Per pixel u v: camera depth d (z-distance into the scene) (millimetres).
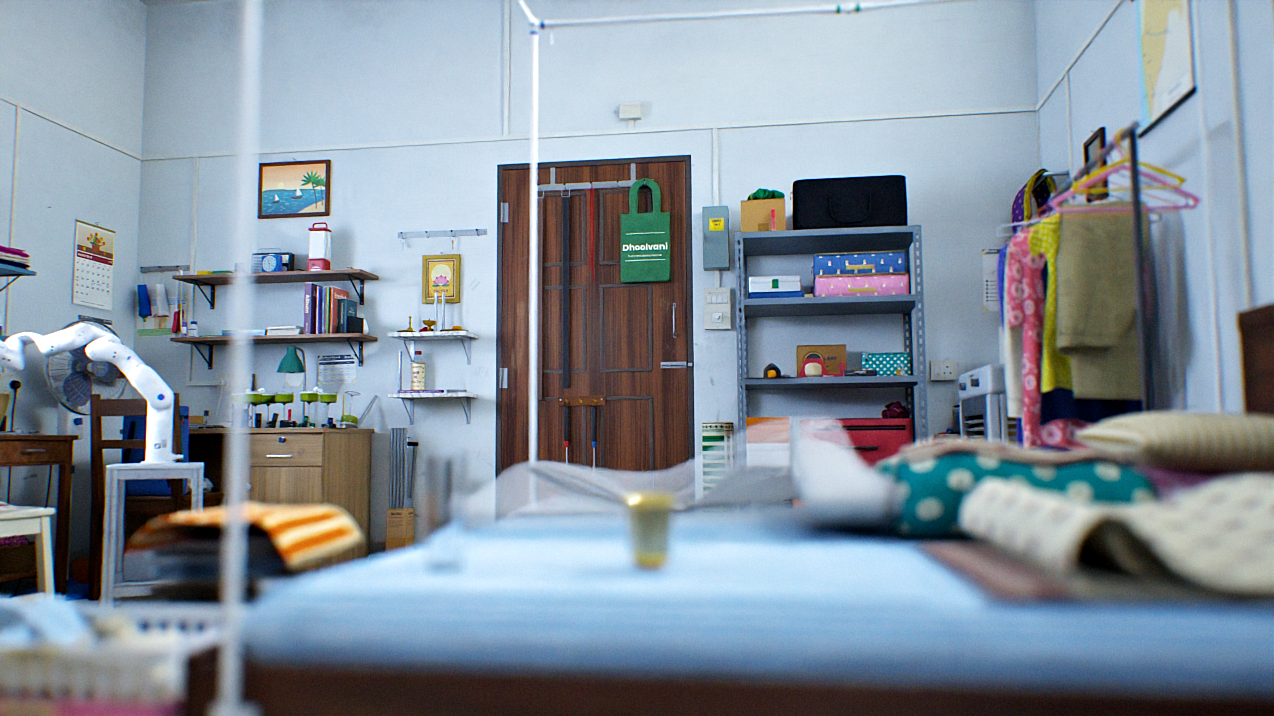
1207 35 2763
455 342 4897
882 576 1426
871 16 4718
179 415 4198
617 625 1226
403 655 1265
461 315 4905
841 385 4329
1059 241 3102
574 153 4889
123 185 5116
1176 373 3028
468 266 4922
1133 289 2939
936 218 4586
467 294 4910
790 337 4642
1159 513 1653
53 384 4258
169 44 5298
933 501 1816
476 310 4895
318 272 4808
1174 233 3022
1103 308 2939
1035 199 4406
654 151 4826
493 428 4828
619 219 4823
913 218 4603
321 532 1925
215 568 1938
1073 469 1828
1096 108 3734
